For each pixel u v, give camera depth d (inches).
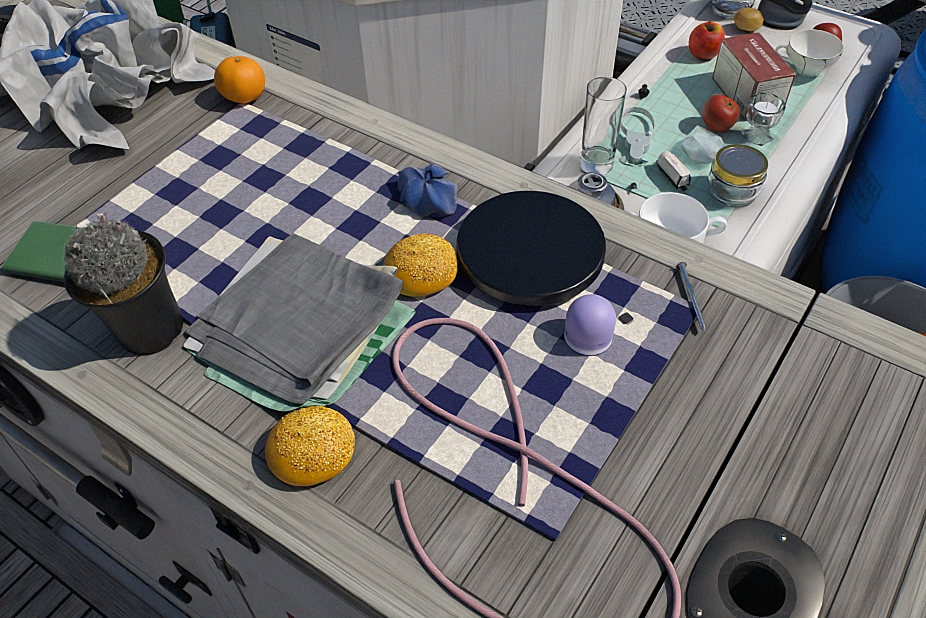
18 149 40.56
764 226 54.70
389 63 56.51
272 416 30.79
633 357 31.94
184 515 38.06
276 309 33.07
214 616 52.92
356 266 34.18
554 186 38.21
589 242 34.36
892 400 30.73
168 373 32.07
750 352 32.22
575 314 31.14
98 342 33.08
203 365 32.30
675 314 33.22
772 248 54.01
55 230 36.06
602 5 63.17
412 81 57.90
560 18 58.01
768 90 59.59
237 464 29.55
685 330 32.72
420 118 60.31
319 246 35.22
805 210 57.71
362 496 28.71
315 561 27.26
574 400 30.76
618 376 31.39
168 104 42.55
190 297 34.21
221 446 30.01
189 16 106.96
